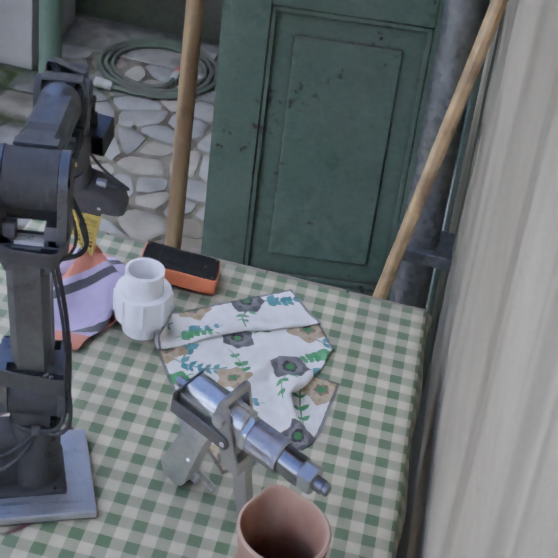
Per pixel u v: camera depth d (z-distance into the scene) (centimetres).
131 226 344.0
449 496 127.0
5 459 142.8
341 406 168.6
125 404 162.4
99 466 152.1
